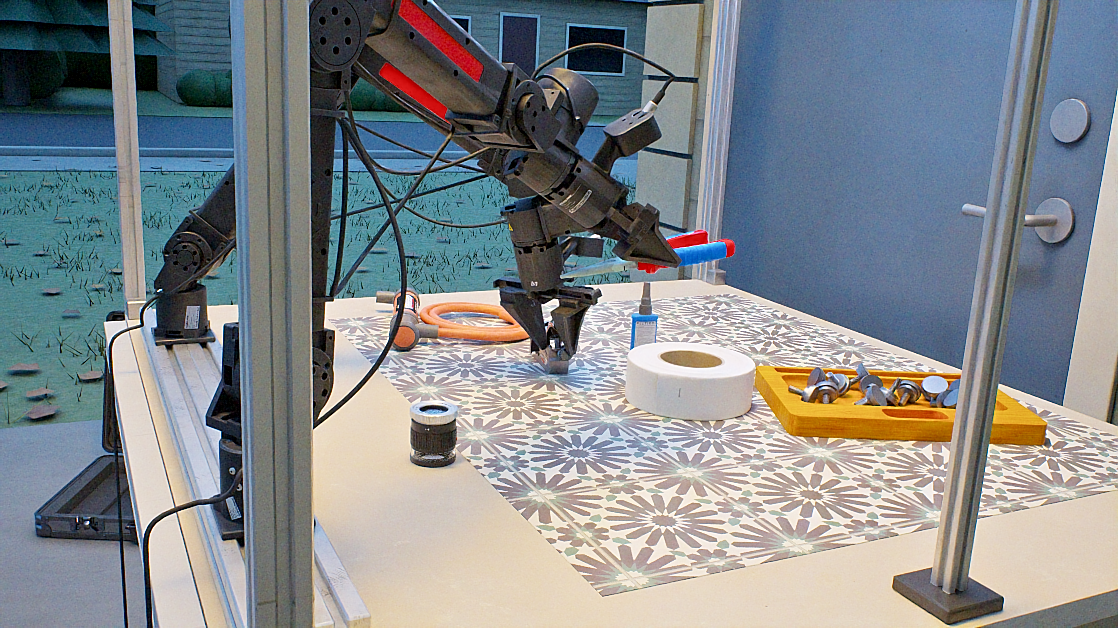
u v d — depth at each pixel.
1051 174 1.447
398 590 0.776
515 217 1.230
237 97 0.465
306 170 0.467
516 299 1.303
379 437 1.088
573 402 1.231
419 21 0.811
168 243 1.227
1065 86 1.419
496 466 1.023
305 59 0.455
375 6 0.770
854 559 0.864
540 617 0.748
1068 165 1.422
